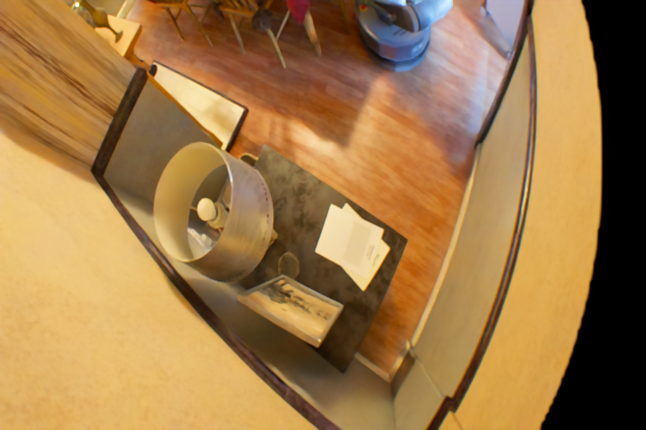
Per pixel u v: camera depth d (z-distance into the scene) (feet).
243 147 6.458
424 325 3.375
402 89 4.921
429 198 4.174
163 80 8.255
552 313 0.332
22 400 0.610
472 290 1.907
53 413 0.677
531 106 1.202
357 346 2.499
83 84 3.201
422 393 1.828
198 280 3.054
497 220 1.792
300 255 3.116
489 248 1.808
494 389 0.673
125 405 0.977
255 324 2.925
